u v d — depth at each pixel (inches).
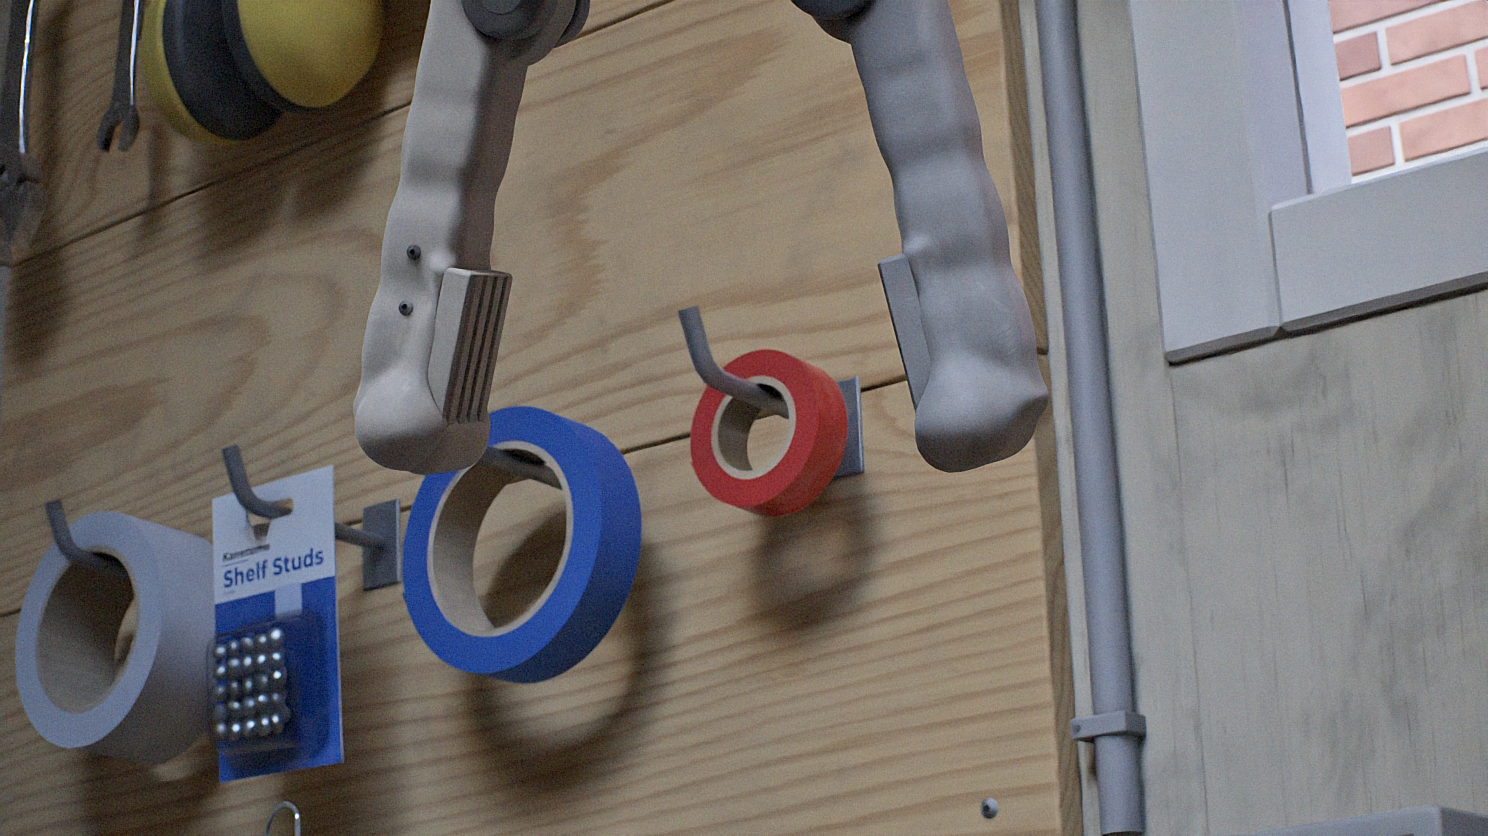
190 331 51.20
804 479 38.00
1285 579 35.85
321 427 48.10
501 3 18.98
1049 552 37.81
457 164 19.29
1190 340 37.32
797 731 39.78
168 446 50.93
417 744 44.90
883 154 18.32
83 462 52.65
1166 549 37.17
